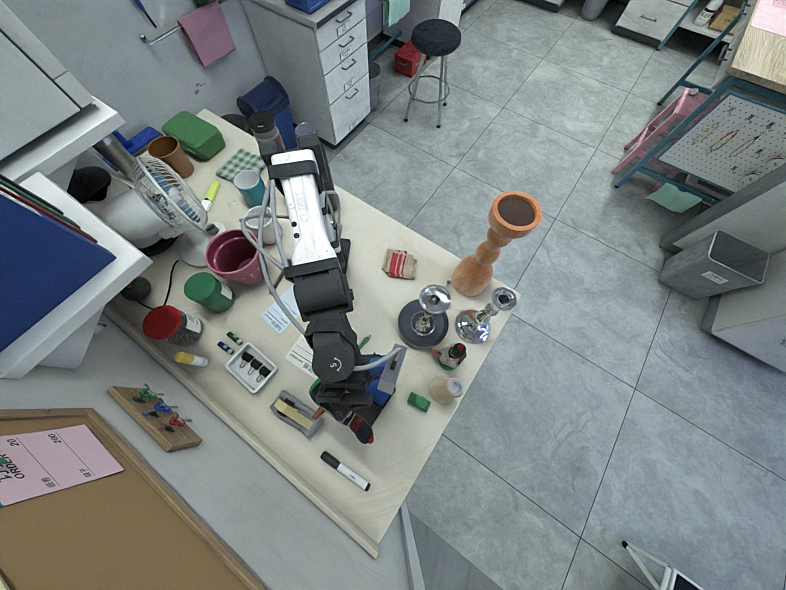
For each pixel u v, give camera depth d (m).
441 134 2.166
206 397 0.685
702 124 1.461
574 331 1.604
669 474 1.350
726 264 1.594
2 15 0.391
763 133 1.363
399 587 0.542
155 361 0.708
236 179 0.861
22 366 0.363
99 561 0.241
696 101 1.650
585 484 1.334
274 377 0.736
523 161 2.070
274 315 0.796
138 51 1.313
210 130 0.965
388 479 0.654
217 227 0.861
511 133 2.173
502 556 1.234
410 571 0.609
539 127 2.198
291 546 0.438
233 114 1.714
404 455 0.672
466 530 1.268
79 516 0.262
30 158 0.480
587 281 1.719
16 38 0.410
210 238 0.846
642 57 2.526
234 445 0.600
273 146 0.411
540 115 2.248
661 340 1.587
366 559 0.551
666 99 2.323
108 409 0.434
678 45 2.594
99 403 0.433
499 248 0.644
